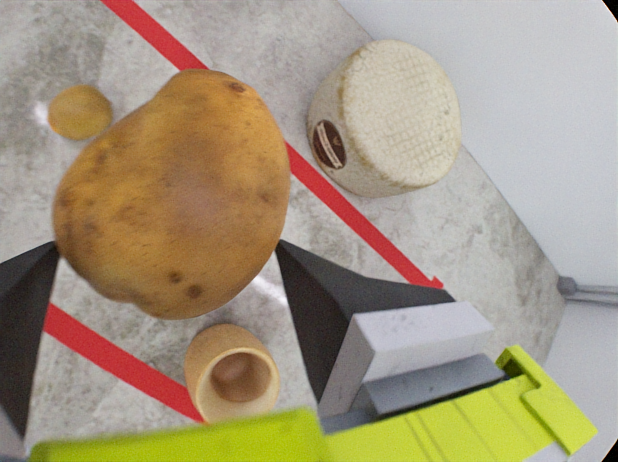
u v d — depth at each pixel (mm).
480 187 526
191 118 87
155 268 82
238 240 91
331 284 92
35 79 281
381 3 396
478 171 526
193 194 82
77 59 297
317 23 413
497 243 537
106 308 300
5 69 268
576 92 336
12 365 66
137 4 322
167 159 82
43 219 281
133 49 320
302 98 398
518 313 556
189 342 330
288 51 394
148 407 310
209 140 86
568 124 374
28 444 260
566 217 495
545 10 289
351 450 58
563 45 305
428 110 352
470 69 400
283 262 123
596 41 276
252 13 377
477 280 512
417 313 80
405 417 66
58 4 289
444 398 73
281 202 106
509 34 334
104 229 80
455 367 79
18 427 64
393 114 331
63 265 287
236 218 89
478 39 362
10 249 268
